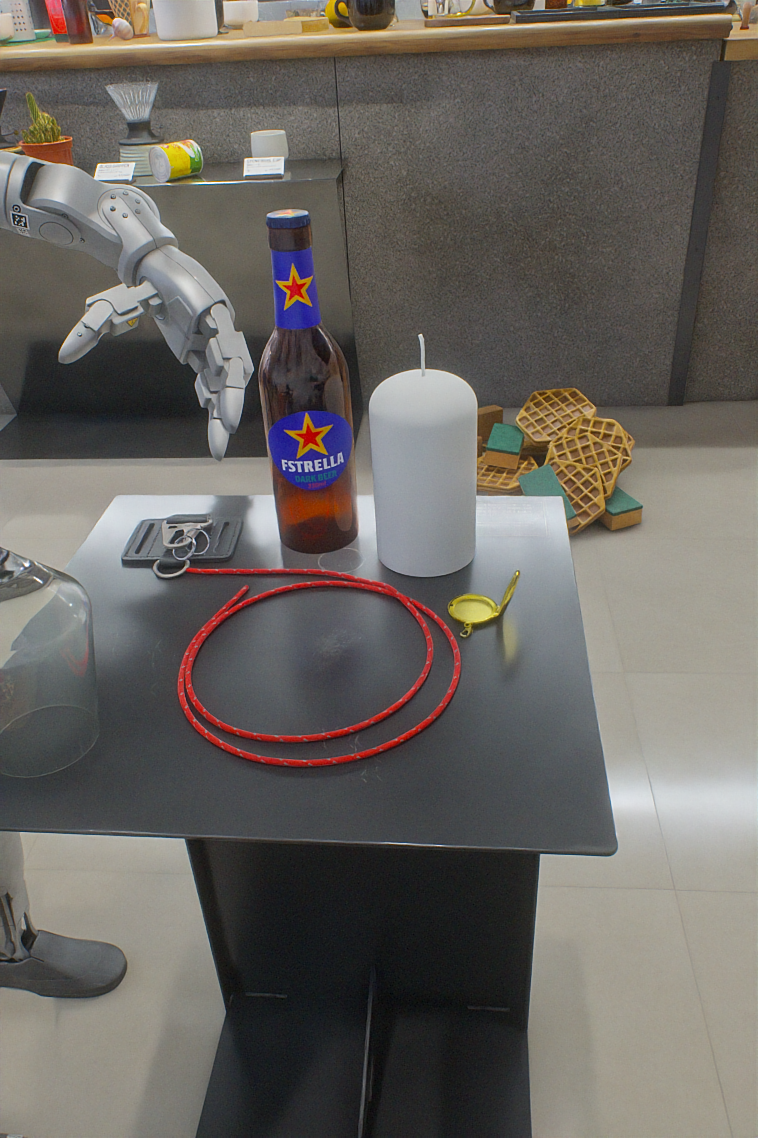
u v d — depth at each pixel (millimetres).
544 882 1236
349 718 501
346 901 995
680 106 2159
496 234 2349
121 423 2629
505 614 576
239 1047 1053
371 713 503
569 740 478
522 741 479
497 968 1037
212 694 523
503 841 424
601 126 2195
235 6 2606
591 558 1915
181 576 631
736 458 2273
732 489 2139
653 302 2413
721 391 2563
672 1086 1002
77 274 2287
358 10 2126
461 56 2137
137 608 600
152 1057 1057
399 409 557
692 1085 1002
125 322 725
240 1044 1056
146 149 2157
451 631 563
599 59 2119
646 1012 1075
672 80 2131
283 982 1090
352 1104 994
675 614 1735
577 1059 1032
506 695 511
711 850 1268
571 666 530
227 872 987
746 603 1755
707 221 2290
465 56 2136
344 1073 1023
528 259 2377
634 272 2375
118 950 1158
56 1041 1078
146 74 2207
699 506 2079
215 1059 1043
